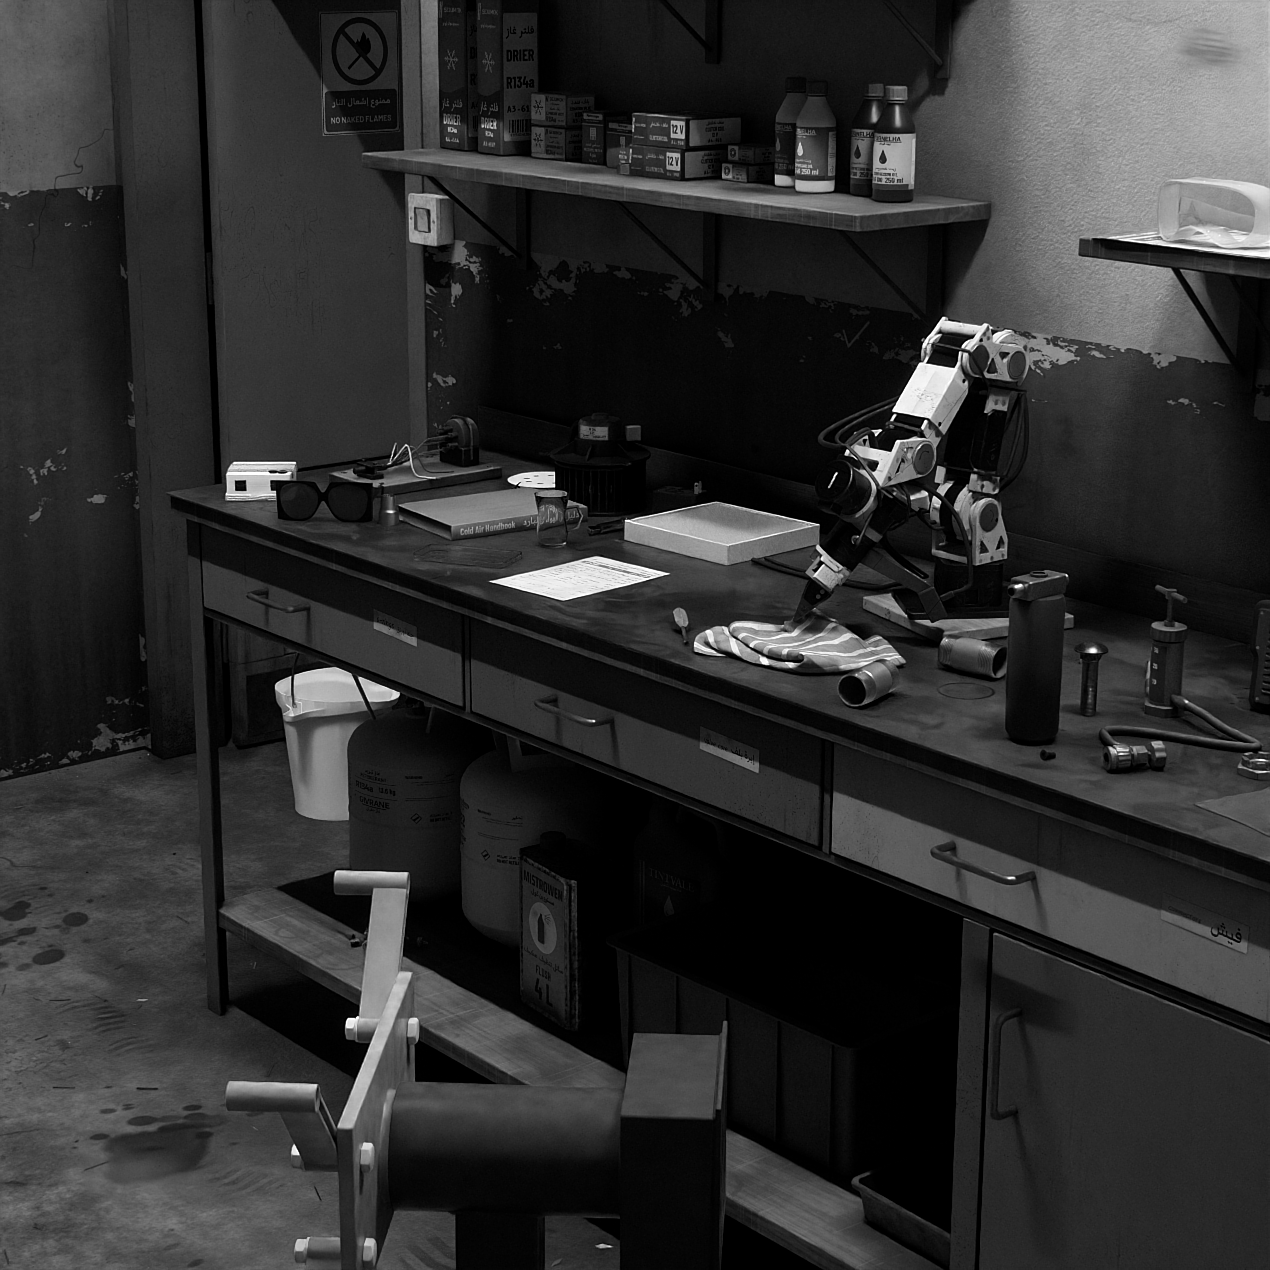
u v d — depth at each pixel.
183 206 5.386
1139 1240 2.765
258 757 5.661
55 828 5.214
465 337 4.499
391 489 4.088
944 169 3.552
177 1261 3.533
